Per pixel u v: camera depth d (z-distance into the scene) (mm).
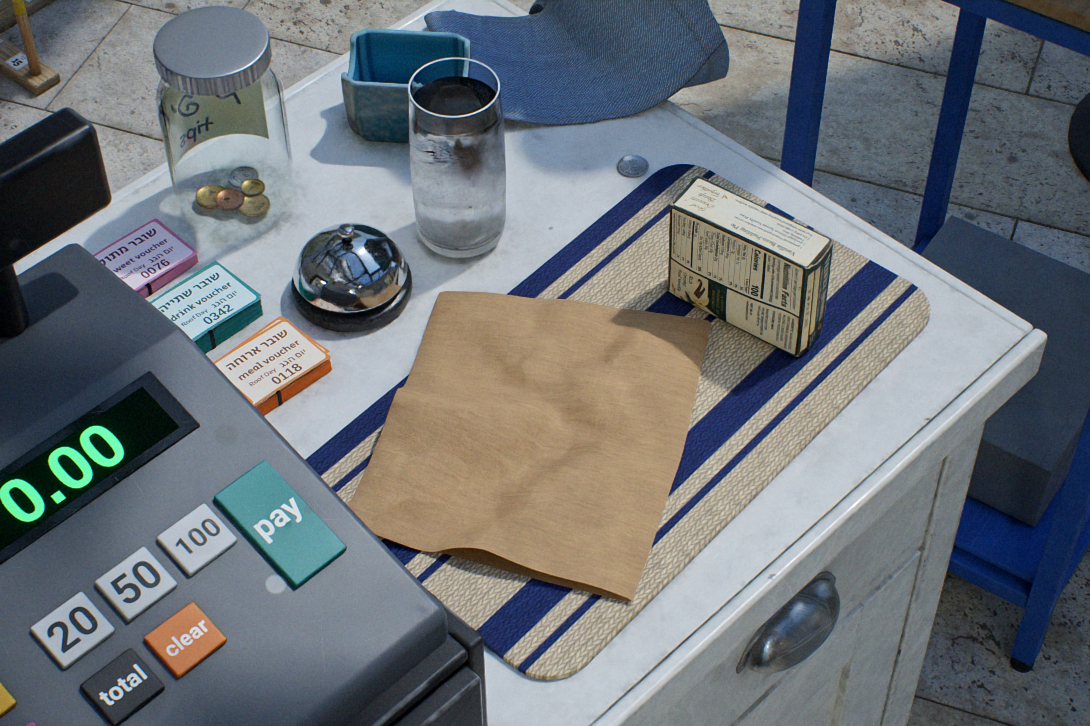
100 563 999
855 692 1541
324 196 1425
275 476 1038
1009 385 1327
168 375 1061
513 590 1183
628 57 1491
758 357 1311
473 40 1520
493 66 1503
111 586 989
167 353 1068
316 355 1299
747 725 1382
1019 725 2112
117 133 2766
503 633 1162
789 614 1291
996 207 2659
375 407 1282
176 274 1368
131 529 1011
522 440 1251
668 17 1467
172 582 997
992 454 2066
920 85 2832
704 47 1481
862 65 2863
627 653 1158
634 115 1485
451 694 1031
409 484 1219
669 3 1462
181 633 984
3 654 965
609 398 1274
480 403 1253
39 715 953
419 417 1238
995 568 2090
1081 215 2648
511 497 1227
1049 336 2157
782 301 1281
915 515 1405
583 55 1518
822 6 1701
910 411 1285
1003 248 2251
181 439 1043
